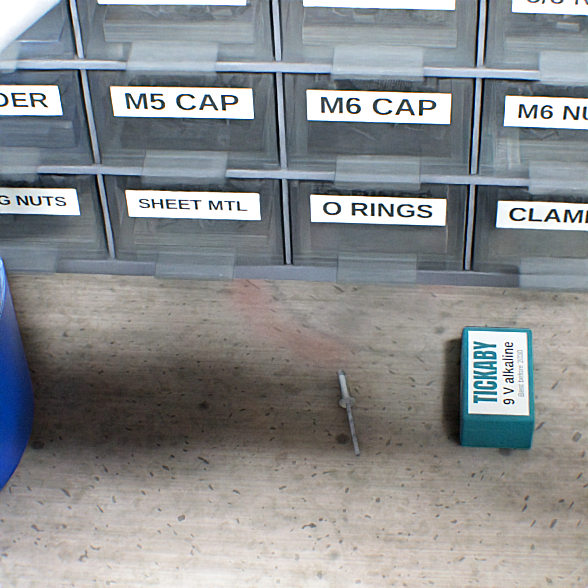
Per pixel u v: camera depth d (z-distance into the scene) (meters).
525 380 0.575
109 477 0.574
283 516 0.559
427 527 0.553
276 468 0.574
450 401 0.593
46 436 0.588
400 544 0.549
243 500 0.565
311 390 0.599
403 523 0.555
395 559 0.545
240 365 0.609
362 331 0.619
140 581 0.542
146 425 0.590
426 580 0.538
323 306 0.628
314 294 0.633
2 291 0.549
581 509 0.556
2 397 0.551
